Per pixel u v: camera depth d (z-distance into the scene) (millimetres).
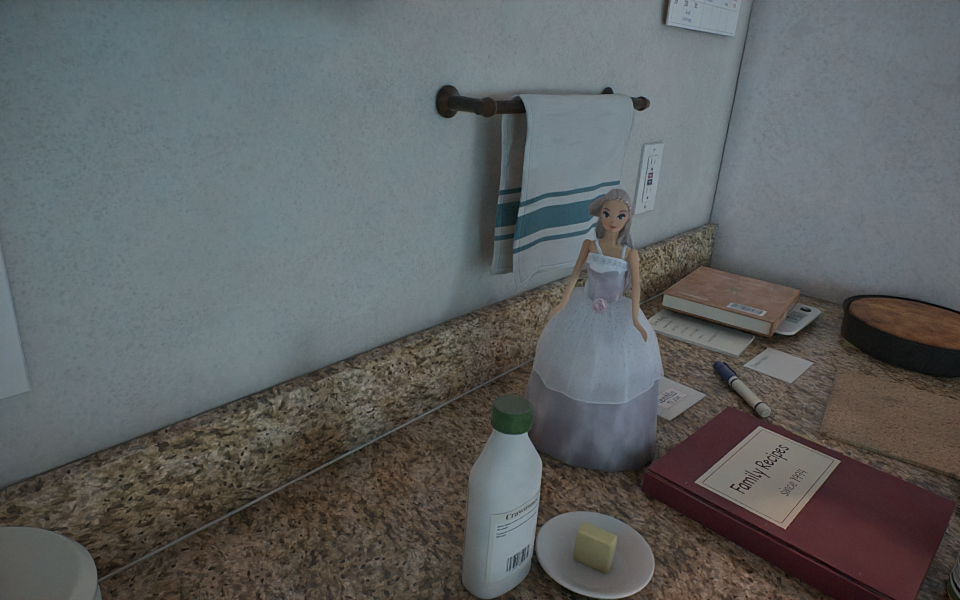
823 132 1215
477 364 833
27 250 429
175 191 494
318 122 573
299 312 617
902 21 1099
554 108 721
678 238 1245
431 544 577
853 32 1147
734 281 1204
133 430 522
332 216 615
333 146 593
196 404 560
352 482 649
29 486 461
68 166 434
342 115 591
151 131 468
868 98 1156
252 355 590
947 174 1110
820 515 612
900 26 1102
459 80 693
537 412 725
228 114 508
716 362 943
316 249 611
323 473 659
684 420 809
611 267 663
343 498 625
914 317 1066
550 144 729
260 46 513
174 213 498
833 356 1028
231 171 524
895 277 1196
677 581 558
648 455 717
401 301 722
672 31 1028
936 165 1116
